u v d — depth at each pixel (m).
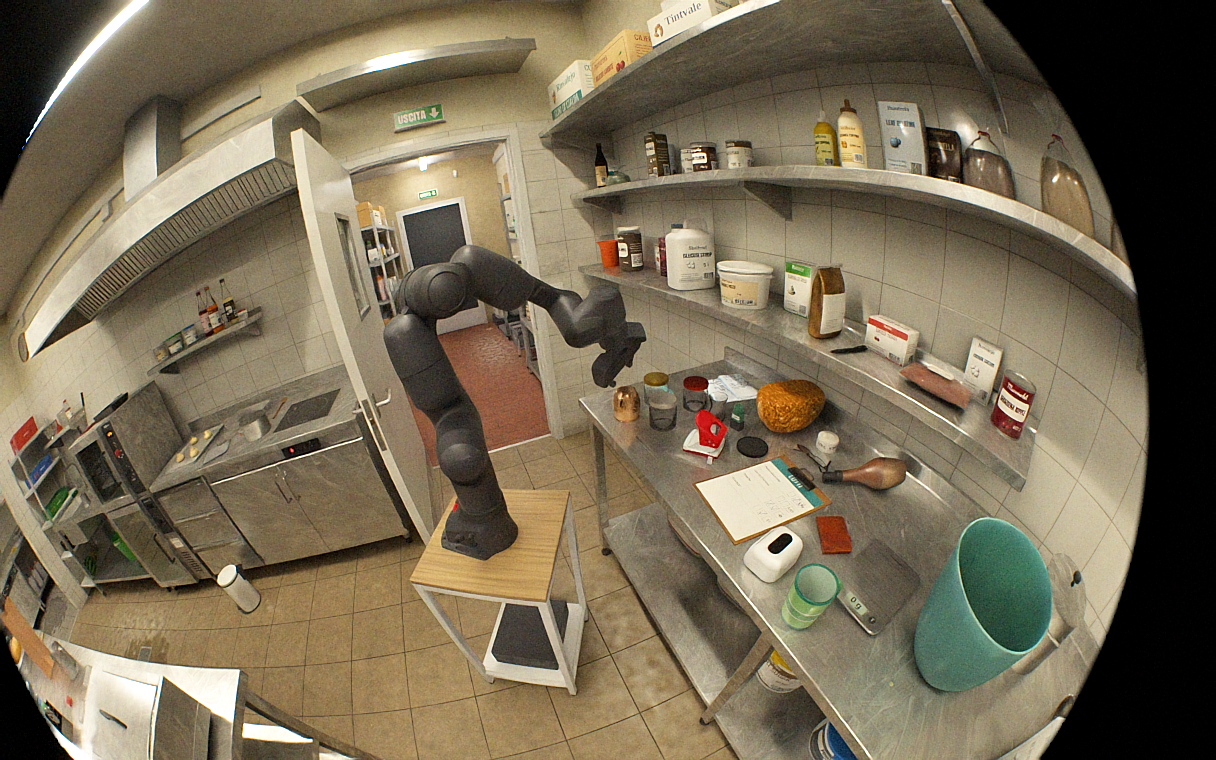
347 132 1.468
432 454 2.860
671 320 1.940
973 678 0.181
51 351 0.846
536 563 0.899
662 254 1.617
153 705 0.223
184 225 1.174
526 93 1.663
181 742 0.225
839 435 0.978
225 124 1.096
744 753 0.722
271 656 1.312
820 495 0.792
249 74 0.982
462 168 4.764
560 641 0.946
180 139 0.949
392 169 4.223
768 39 0.478
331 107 1.339
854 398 0.952
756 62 0.640
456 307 0.646
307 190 0.876
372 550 2.017
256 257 1.589
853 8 0.202
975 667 0.182
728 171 0.856
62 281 0.476
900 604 0.457
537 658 1.157
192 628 1.338
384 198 4.608
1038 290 0.241
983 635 0.185
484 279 0.714
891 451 0.812
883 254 0.694
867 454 0.873
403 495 1.493
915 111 0.317
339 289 1.140
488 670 1.213
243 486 1.493
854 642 0.453
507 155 1.858
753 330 0.998
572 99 1.383
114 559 1.463
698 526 0.807
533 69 1.589
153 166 0.795
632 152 1.695
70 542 1.026
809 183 0.718
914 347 0.630
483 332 5.567
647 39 0.858
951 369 0.563
